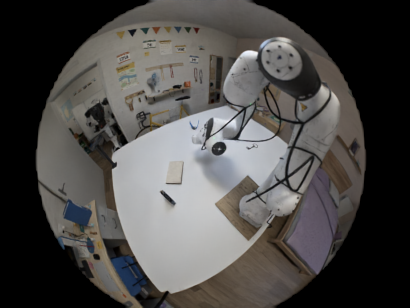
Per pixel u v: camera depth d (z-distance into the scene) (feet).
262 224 1.354
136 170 2.204
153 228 1.396
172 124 3.479
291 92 0.286
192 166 2.301
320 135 0.271
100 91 4.018
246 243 1.207
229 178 2.095
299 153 0.468
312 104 0.248
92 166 3.913
